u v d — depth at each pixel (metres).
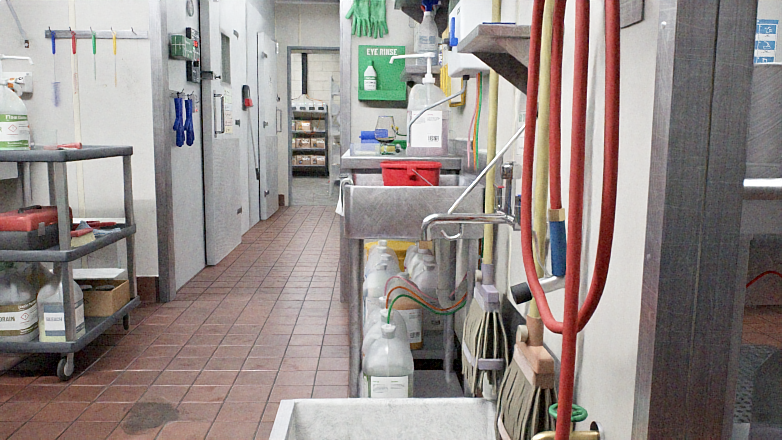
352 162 2.300
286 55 8.198
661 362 0.851
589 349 1.100
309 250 5.347
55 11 3.463
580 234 0.848
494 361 1.643
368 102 3.597
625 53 0.953
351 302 1.844
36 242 2.520
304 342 3.030
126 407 2.292
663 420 0.863
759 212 0.935
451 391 2.190
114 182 3.601
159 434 2.100
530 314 1.219
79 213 3.615
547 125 1.163
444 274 2.069
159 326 3.245
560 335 1.265
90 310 2.912
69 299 2.462
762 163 1.027
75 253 2.470
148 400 2.359
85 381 2.525
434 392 2.180
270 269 4.612
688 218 0.826
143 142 3.578
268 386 2.505
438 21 3.098
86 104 3.537
